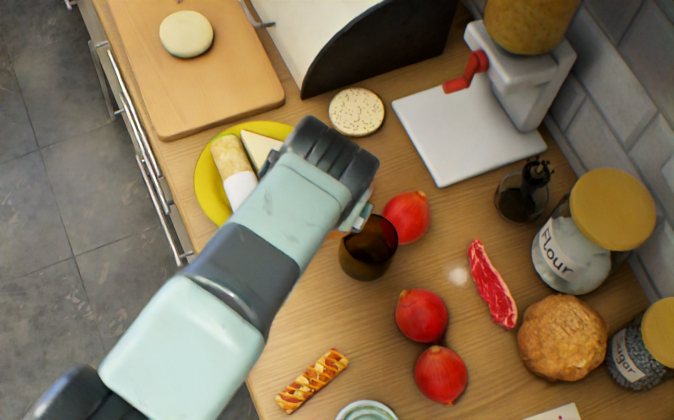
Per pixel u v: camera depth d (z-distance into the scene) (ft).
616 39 2.871
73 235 7.251
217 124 3.918
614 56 2.924
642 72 2.779
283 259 1.557
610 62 2.960
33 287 7.136
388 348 3.408
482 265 3.428
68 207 7.363
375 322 3.458
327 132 1.878
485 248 3.485
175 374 1.347
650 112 2.833
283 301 1.517
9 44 8.197
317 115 3.871
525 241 3.463
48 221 7.348
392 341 3.415
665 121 2.766
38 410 1.248
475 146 3.620
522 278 3.406
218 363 1.365
